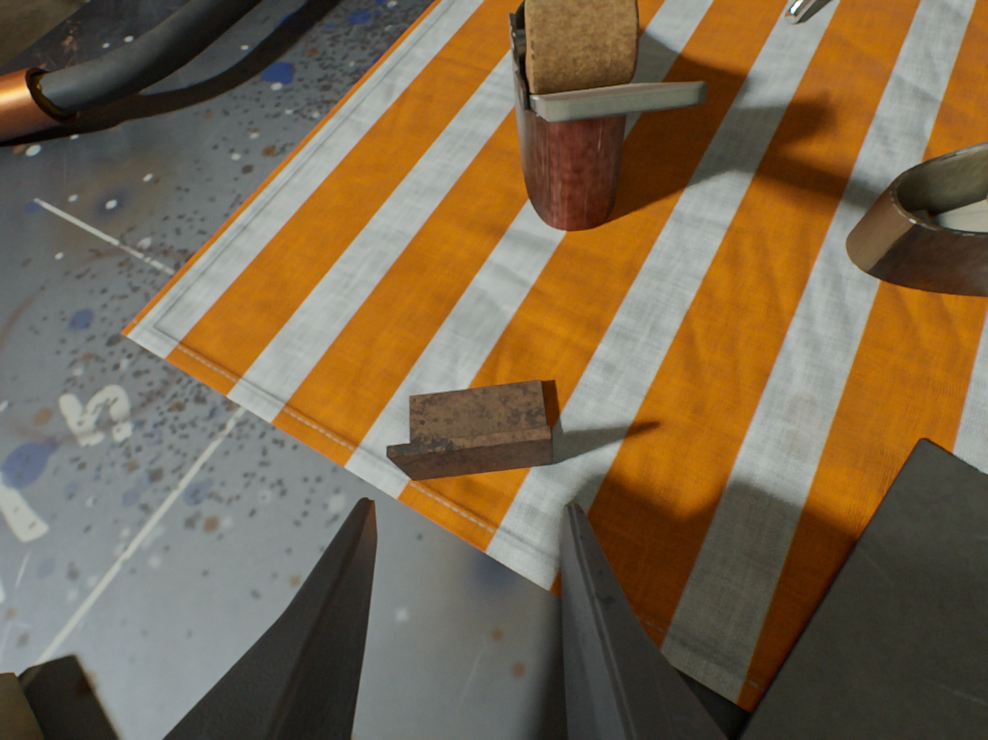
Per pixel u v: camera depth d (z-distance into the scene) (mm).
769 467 137
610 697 69
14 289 190
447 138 201
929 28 202
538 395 148
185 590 139
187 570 141
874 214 149
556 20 122
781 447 139
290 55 235
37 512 152
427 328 165
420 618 130
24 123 212
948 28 201
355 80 222
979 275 143
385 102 213
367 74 222
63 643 136
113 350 174
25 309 186
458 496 141
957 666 113
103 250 194
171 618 136
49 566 144
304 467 150
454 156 196
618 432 145
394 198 190
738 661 119
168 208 201
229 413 160
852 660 116
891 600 120
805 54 202
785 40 207
